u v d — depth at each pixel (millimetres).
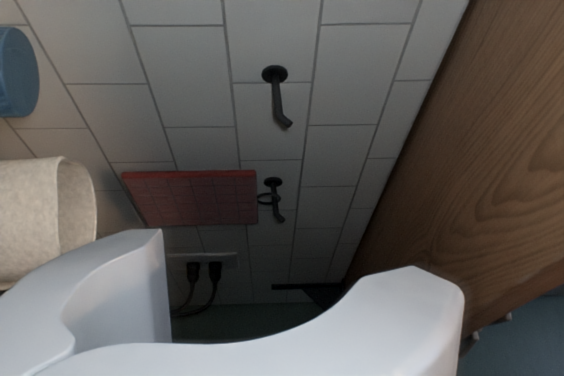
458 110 450
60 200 508
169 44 449
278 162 641
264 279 1089
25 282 134
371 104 537
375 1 413
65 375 102
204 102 525
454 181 461
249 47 455
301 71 486
